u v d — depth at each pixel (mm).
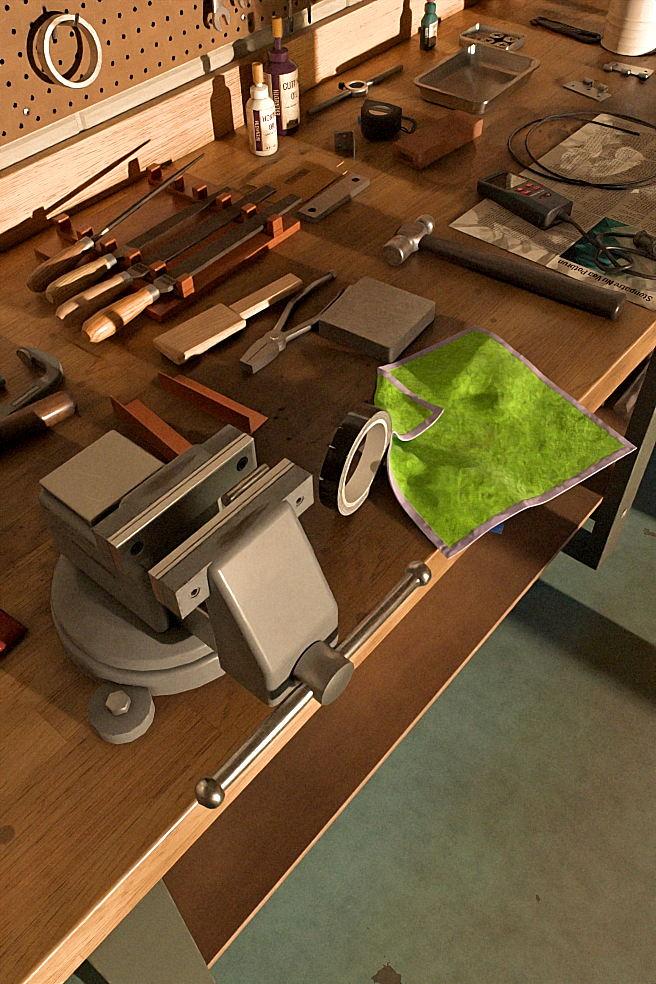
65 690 697
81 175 1160
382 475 847
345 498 803
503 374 928
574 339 981
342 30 1416
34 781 647
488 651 1738
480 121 1290
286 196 1152
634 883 1438
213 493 601
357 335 957
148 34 1127
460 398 913
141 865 610
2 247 1120
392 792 1550
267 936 1396
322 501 773
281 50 1245
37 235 1148
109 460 678
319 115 1365
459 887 1440
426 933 1394
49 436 893
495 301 1032
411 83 1435
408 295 1001
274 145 1274
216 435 611
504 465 849
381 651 1492
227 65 1283
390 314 978
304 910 1421
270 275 1077
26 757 660
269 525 557
